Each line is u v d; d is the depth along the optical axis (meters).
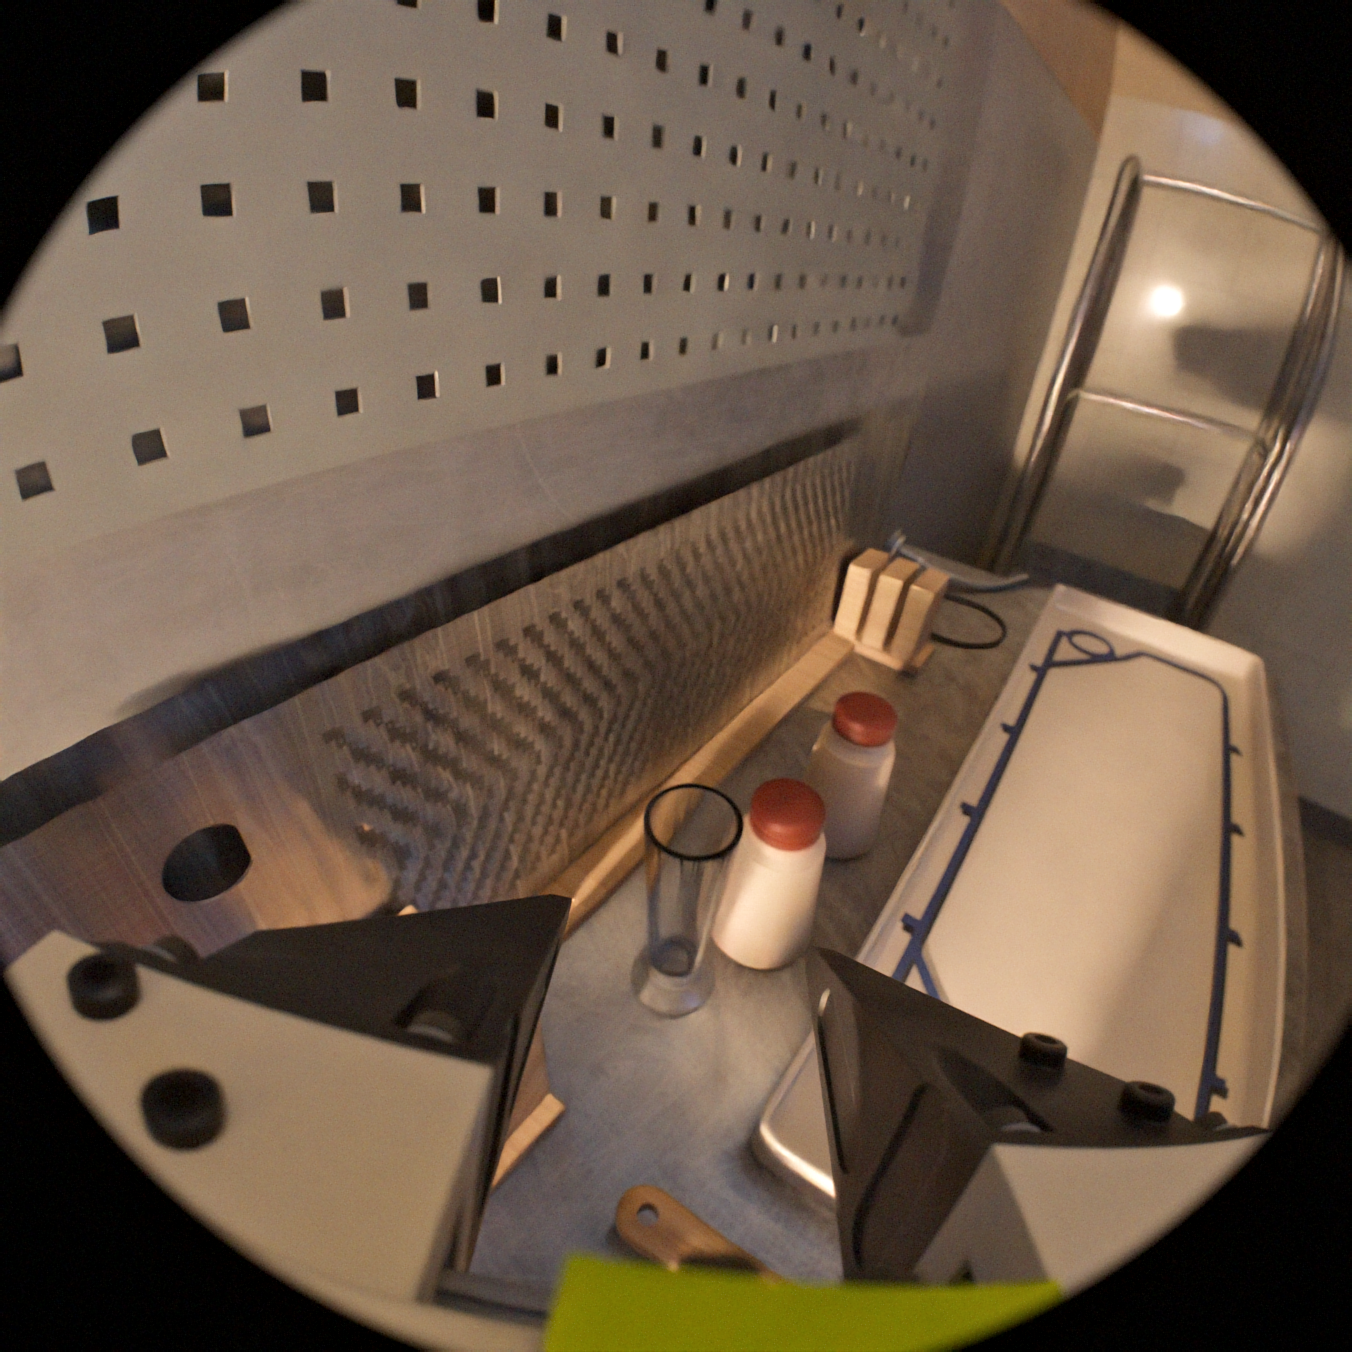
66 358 0.170
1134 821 0.478
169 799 0.187
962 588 0.792
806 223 0.472
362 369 0.254
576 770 0.371
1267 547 1.516
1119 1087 0.072
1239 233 1.277
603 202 0.340
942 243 0.765
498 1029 0.061
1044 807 0.486
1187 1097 0.304
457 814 0.302
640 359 0.416
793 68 0.385
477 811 0.312
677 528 0.368
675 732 0.459
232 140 0.180
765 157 0.433
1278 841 0.425
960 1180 0.055
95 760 0.190
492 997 0.069
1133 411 1.582
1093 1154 0.052
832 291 0.546
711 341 0.437
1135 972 0.370
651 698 0.412
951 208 0.747
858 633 0.657
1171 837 0.466
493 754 0.309
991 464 1.582
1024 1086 0.069
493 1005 0.066
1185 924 0.400
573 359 0.344
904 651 0.621
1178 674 0.662
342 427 0.257
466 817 0.308
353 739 0.240
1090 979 0.366
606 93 0.288
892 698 0.594
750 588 0.472
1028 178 0.968
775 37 0.360
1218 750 0.558
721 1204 0.267
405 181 0.234
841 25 0.404
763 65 0.363
